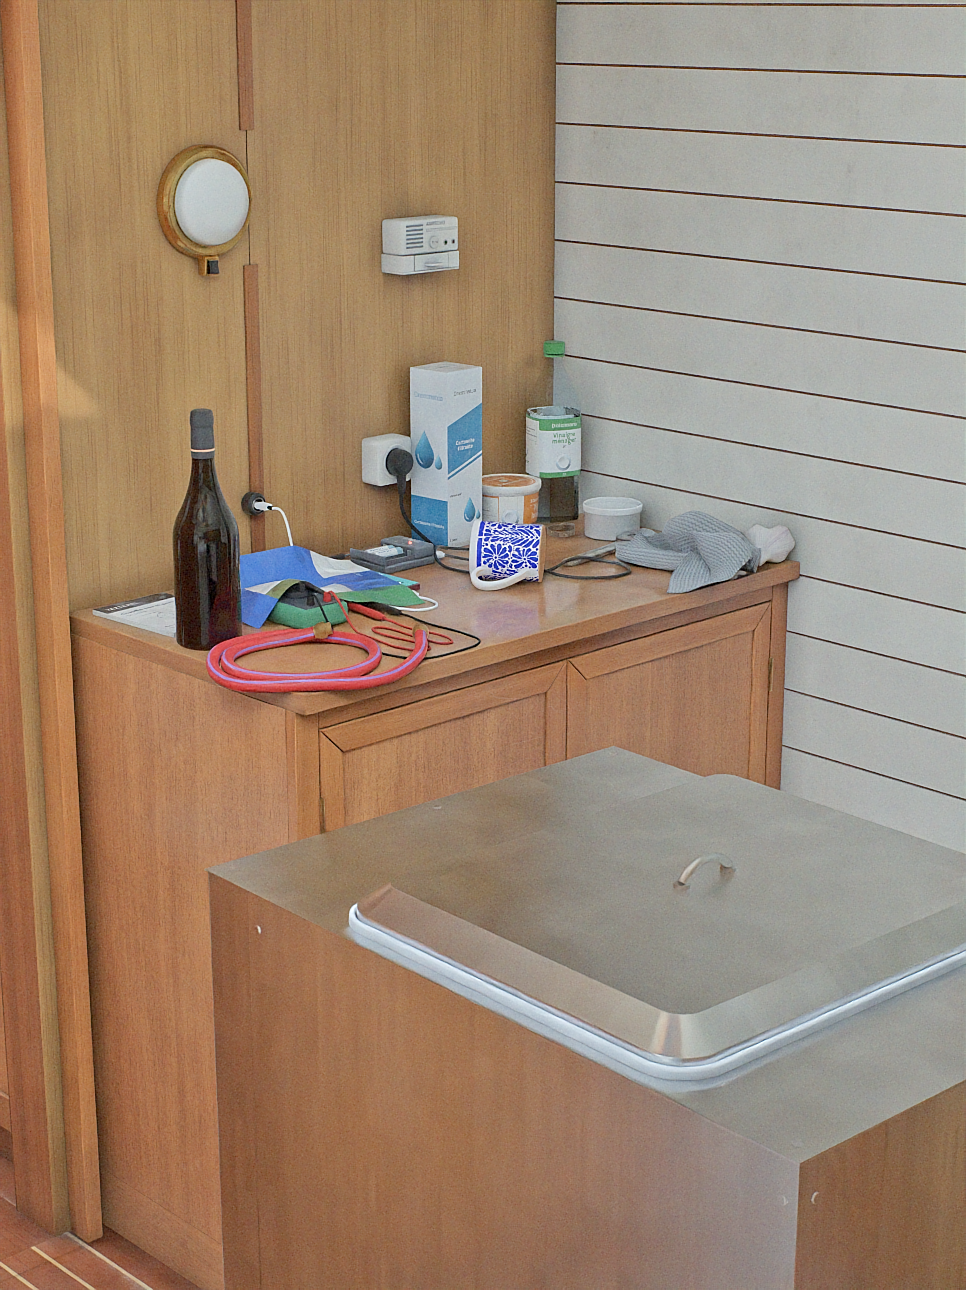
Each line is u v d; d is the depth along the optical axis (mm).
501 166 3332
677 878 1836
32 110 2709
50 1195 3132
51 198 2805
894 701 3136
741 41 3107
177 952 2901
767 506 3235
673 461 3350
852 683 3184
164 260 2944
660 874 1845
